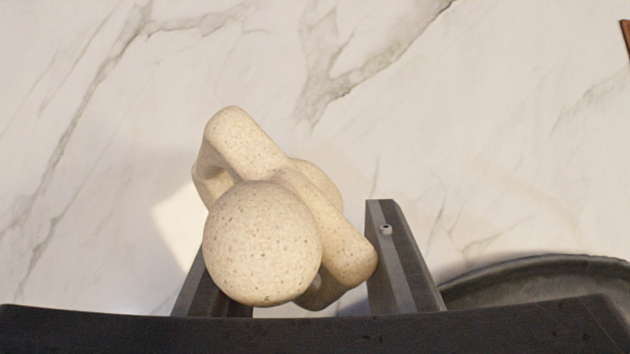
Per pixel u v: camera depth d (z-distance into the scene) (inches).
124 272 7.23
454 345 1.98
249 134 3.72
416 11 8.43
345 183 7.74
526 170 8.01
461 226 7.75
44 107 7.63
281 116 7.88
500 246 7.73
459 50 8.35
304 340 2.06
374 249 3.72
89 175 7.47
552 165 8.07
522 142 8.11
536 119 8.21
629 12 8.97
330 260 3.59
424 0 8.49
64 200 7.37
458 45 8.37
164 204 7.48
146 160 7.59
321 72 8.07
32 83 7.69
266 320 2.19
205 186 5.25
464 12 8.52
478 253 7.68
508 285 7.37
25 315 2.15
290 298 2.59
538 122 8.21
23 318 2.12
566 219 7.90
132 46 7.94
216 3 8.19
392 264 3.41
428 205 7.77
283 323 2.17
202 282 3.23
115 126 7.66
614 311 2.04
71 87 7.73
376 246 3.91
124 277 7.22
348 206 7.68
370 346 2.01
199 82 7.89
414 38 8.32
